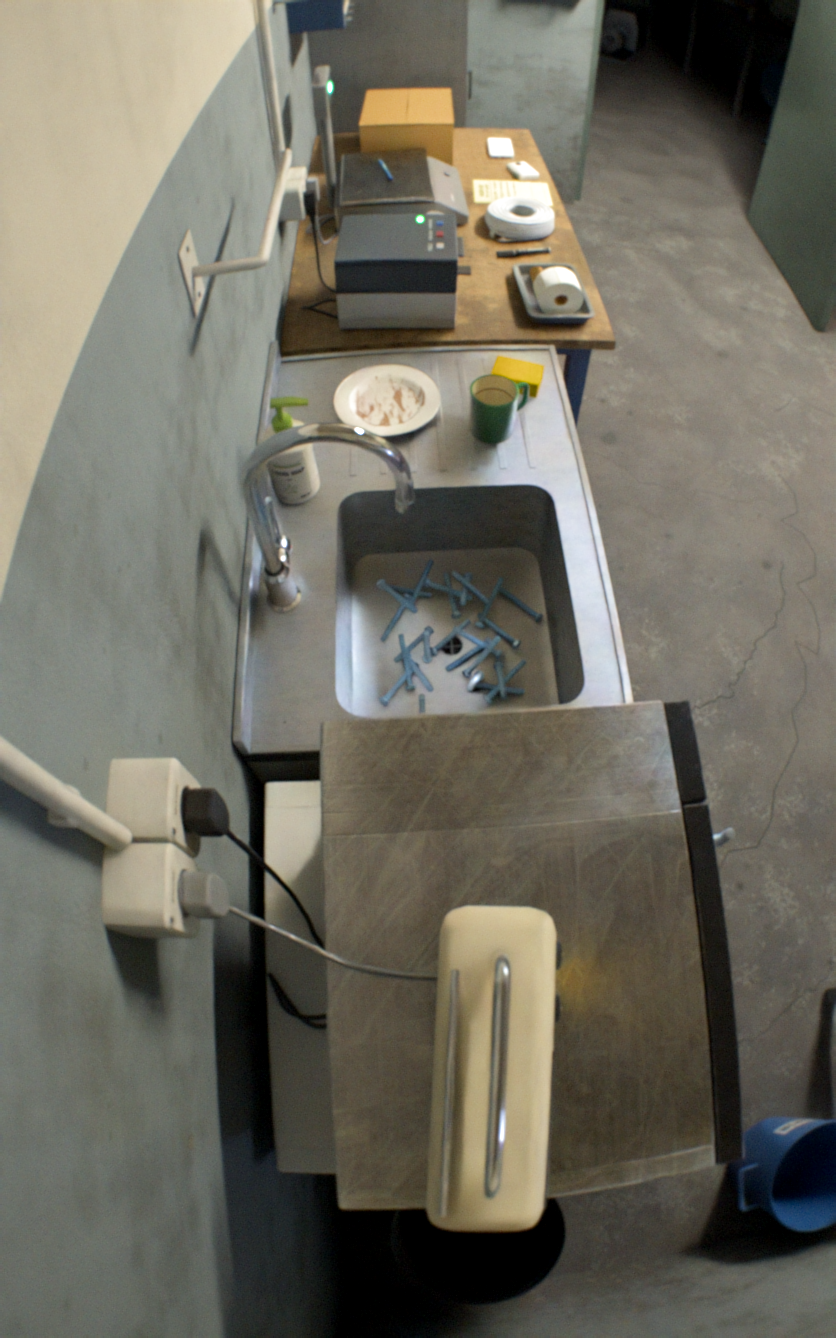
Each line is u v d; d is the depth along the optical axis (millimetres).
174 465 756
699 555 2208
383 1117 573
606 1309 1050
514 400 1172
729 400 2531
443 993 494
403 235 1322
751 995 1620
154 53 541
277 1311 700
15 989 356
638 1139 556
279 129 1216
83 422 514
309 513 1187
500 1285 1020
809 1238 1155
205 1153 617
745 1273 1071
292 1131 800
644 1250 1318
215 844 844
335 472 1225
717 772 1895
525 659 1268
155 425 689
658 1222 1354
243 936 923
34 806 421
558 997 566
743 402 2530
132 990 534
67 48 363
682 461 2382
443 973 502
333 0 1253
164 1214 475
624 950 642
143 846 530
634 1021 610
